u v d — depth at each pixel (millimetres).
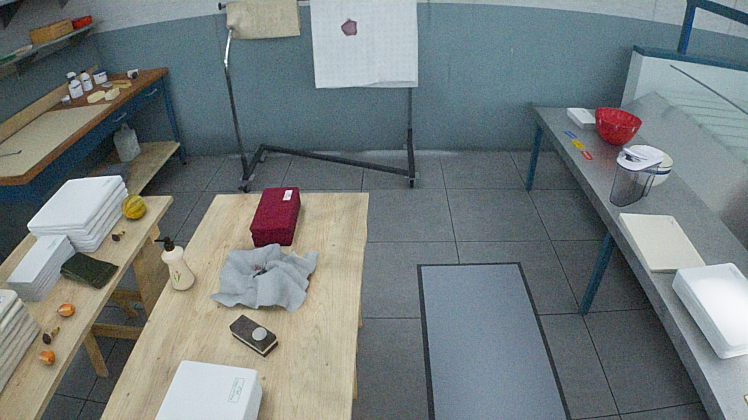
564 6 2798
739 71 2464
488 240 2576
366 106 3337
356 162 3101
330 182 3163
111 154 3246
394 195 3000
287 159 3480
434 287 2255
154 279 1571
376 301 2197
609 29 2868
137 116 3384
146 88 2804
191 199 3031
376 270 2387
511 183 3105
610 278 2263
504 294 2195
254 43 3037
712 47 2849
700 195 1817
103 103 2438
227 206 1563
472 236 2611
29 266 1153
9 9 1923
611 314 2048
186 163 3498
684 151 2068
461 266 2381
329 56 2697
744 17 1814
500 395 1712
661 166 1944
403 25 2571
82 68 2846
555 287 2231
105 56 3051
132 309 2048
